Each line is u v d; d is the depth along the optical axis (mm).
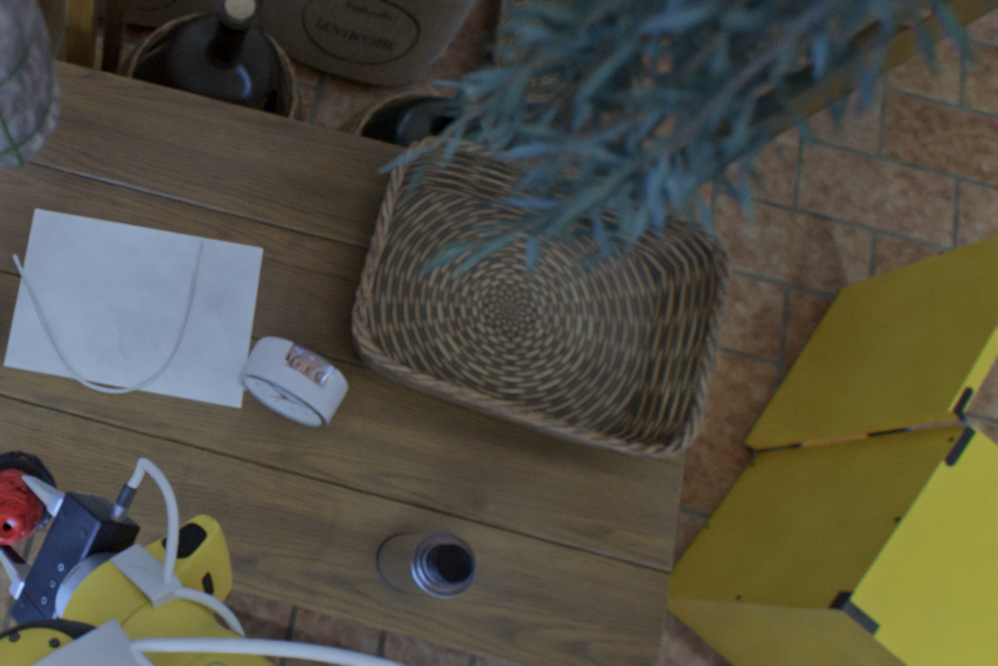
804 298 1738
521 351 1002
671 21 195
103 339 1004
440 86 1823
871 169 1798
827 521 1371
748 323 1726
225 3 1268
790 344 1718
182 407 990
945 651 1206
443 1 1536
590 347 1004
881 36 183
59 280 1018
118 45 1667
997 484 1256
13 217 1034
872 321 1580
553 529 967
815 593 1281
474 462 981
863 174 1796
